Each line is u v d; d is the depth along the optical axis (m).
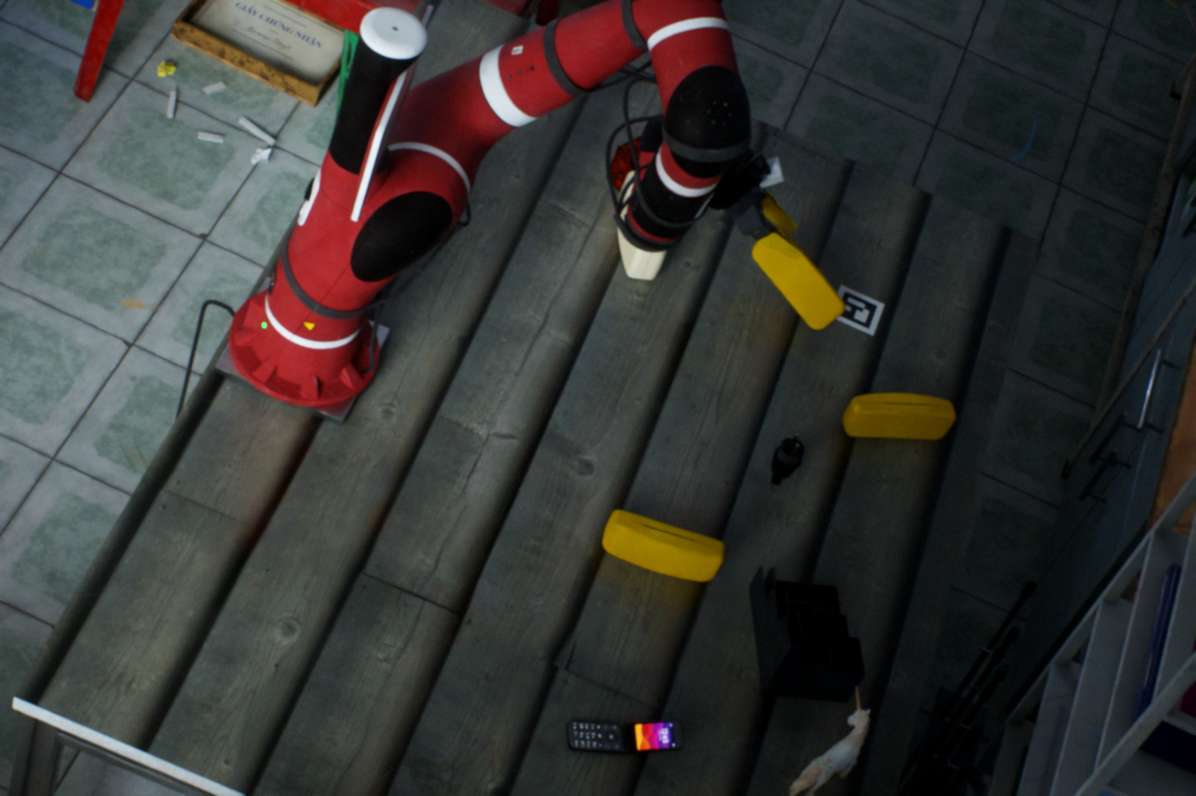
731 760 3.180
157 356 4.379
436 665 3.147
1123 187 5.414
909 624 3.404
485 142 3.236
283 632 3.114
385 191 3.124
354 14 4.386
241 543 3.181
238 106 4.821
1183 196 5.235
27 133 4.624
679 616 3.303
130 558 3.120
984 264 3.910
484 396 3.451
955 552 3.511
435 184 3.132
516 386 3.479
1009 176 5.331
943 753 3.471
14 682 3.890
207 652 3.065
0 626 3.947
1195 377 3.988
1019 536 4.679
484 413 3.431
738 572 3.379
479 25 3.934
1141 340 4.759
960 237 3.934
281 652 3.095
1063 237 5.254
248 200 4.673
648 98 3.936
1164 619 3.158
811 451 3.556
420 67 3.835
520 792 3.063
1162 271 4.874
